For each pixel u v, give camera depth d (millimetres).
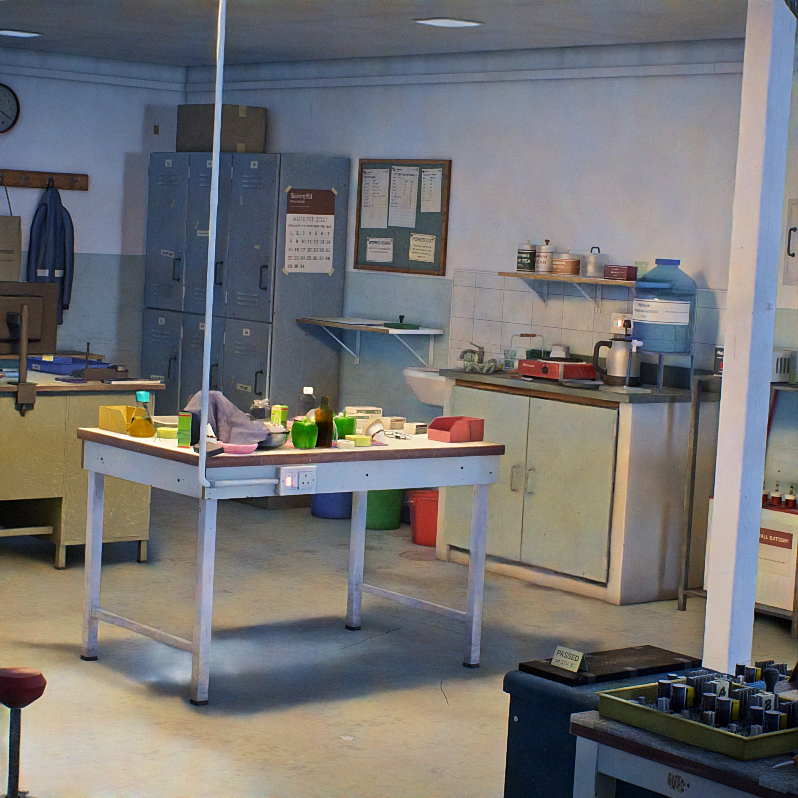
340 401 10047
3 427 7684
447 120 9364
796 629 7313
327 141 10101
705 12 7122
